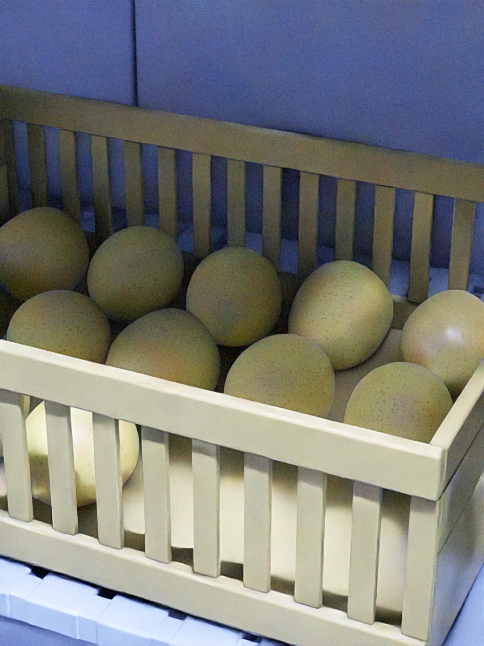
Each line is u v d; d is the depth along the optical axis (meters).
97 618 0.642
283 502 0.710
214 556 0.619
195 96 1.002
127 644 0.638
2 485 0.723
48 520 0.696
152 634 0.632
